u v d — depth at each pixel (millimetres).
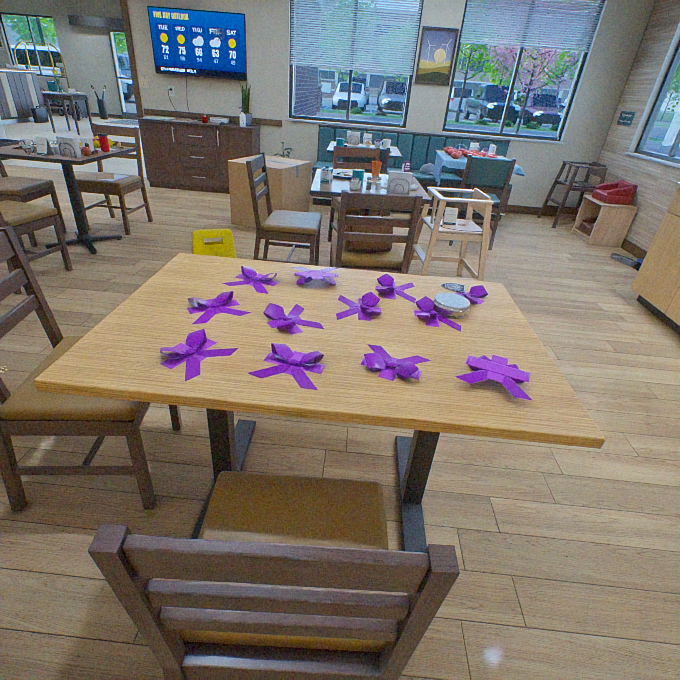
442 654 1171
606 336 2854
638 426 2070
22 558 1313
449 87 5054
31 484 1542
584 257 4287
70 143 2920
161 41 4950
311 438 1842
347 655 797
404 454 1760
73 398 1277
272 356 1030
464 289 1458
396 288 1425
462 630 1228
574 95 5066
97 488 1548
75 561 1316
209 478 1622
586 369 2481
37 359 2185
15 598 1214
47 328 1526
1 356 2185
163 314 1168
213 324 1141
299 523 971
